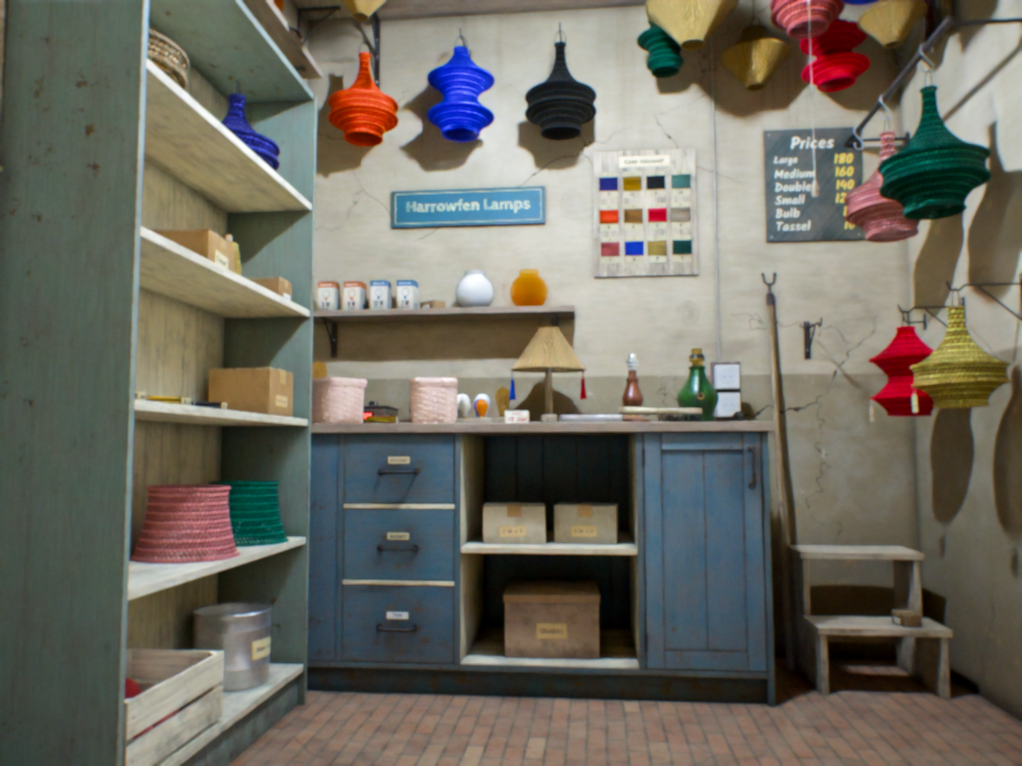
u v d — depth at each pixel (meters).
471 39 3.289
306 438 2.487
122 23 1.582
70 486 1.518
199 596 2.362
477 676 2.524
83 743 1.476
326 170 3.309
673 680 2.462
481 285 3.049
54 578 1.507
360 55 3.113
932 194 2.236
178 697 1.698
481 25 3.289
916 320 2.957
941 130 2.267
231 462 2.506
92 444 1.520
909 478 2.978
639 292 3.136
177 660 1.913
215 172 2.198
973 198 2.509
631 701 2.452
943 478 2.744
